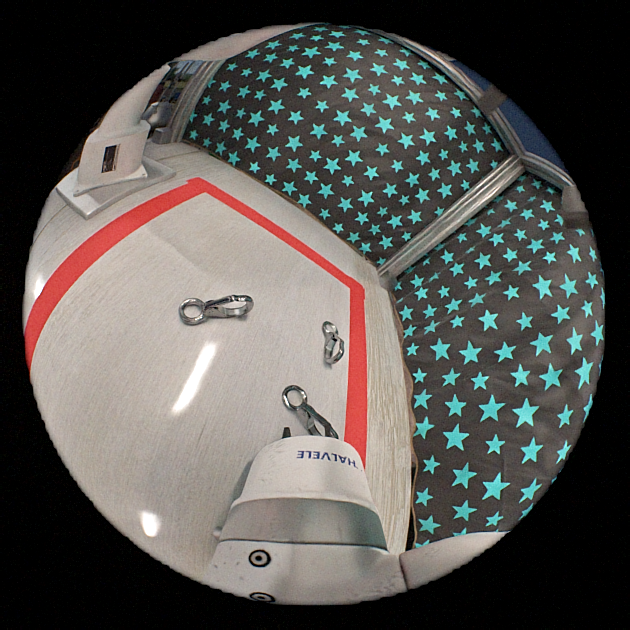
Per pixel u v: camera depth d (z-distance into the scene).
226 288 0.200
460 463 0.172
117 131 0.079
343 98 0.243
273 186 0.410
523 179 0.214
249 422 0.144
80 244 0.098
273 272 0.260
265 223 0.313
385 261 0.507
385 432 0.228
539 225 0.182
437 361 0.302
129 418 0.087
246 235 0.266
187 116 0.244
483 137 0.218
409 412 1.623
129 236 0.146
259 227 0.297
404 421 0.263
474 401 0.209
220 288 0.195
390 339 0.366
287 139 0.321
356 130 0.300
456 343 0.277
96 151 0.070
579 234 0.081
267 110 0.269
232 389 0.150
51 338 0.056
